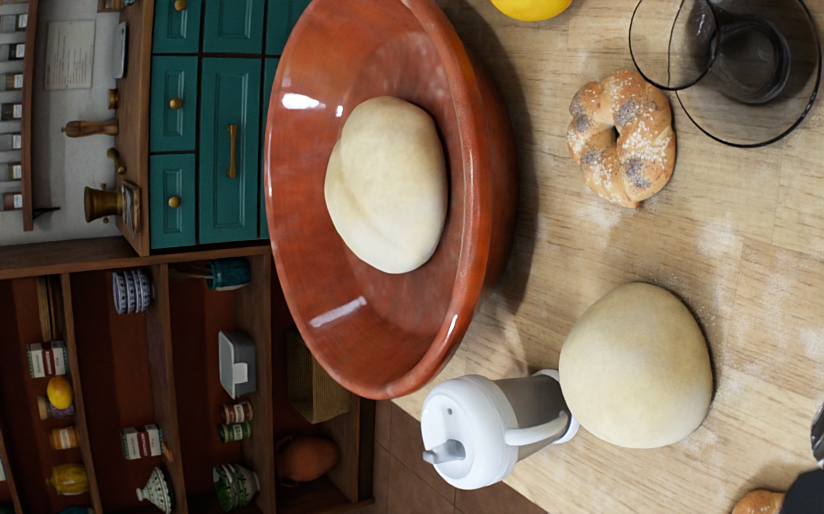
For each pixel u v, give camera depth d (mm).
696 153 414
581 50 488
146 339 2262
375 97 715
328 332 725
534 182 545
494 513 1969
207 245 2074
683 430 402
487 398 465
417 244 614
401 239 614
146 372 2285
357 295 755
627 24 449
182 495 2127
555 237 530
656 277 450
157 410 2243
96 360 2168
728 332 403
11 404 2003
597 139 455
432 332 651
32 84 1860
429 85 632
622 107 427
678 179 428
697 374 395
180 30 1709
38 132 1910
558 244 528
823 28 322
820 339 346
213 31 1756
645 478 465
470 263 480
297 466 2469
